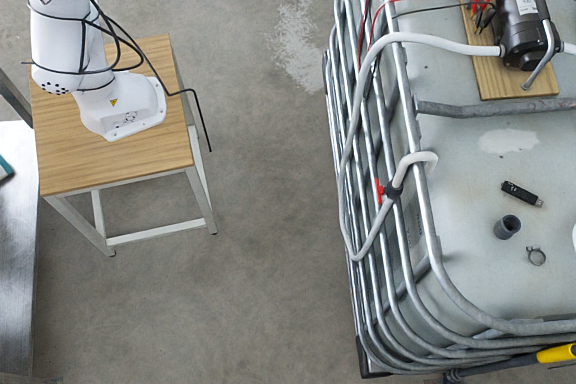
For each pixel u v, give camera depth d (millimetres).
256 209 2216
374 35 1480
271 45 2457
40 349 2036
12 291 1852
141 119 1604
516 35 1111
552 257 1039
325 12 2515
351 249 1825
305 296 2109
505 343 1143
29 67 1668
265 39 2466
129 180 1585
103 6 2511
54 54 1224
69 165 1570
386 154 1277
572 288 1033
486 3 1128
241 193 2236
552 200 1075
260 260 2151
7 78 1795
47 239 2167
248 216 2206
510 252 1041
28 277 1867
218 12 2508
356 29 1728
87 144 1591
